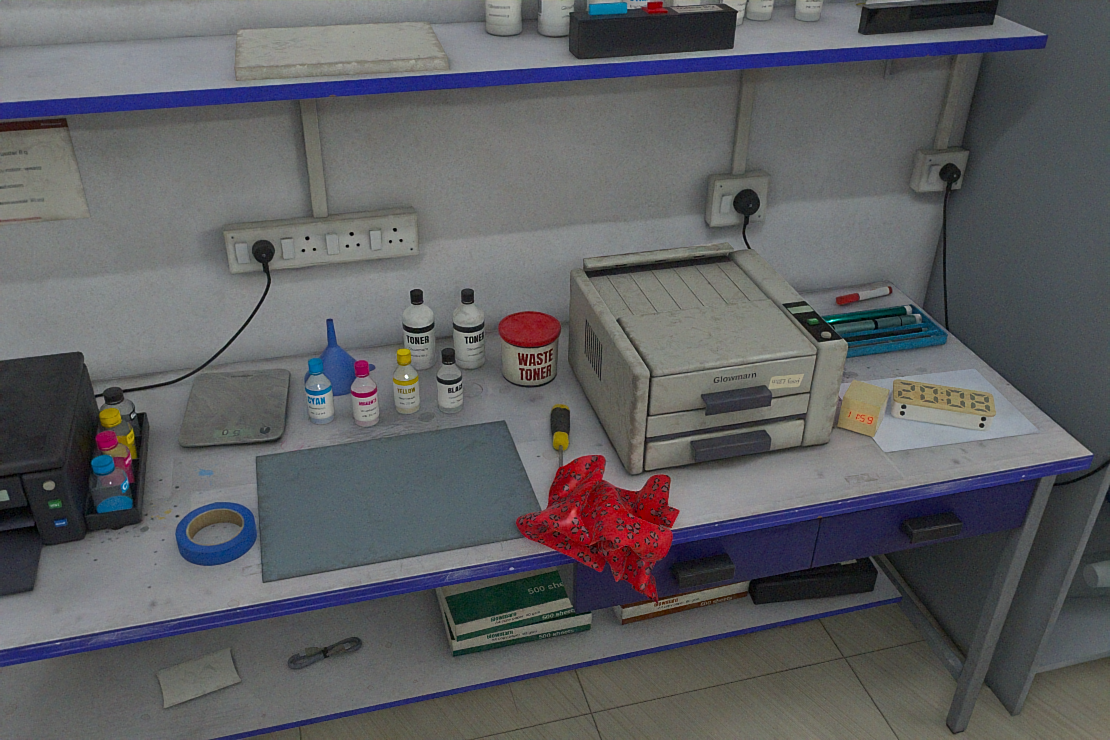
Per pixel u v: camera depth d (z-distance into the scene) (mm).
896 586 2327
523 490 1623
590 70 1524
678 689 2253
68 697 2012
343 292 1918
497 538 1527
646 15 1538
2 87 1386
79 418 1571
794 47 1617
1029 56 1894
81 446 1558
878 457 1715
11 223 1689
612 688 2253
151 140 1681
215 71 1462
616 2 1537
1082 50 1770
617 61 1536
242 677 2060
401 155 1808
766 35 1675
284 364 1929
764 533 1676
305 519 1556
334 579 1454
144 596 1421
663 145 1936
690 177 1988
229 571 1464
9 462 1413
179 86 1401
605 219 1986
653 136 1921
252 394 1811
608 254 2029
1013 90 1946
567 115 1853
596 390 1766
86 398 1639
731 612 2231
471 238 1930
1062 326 1904
